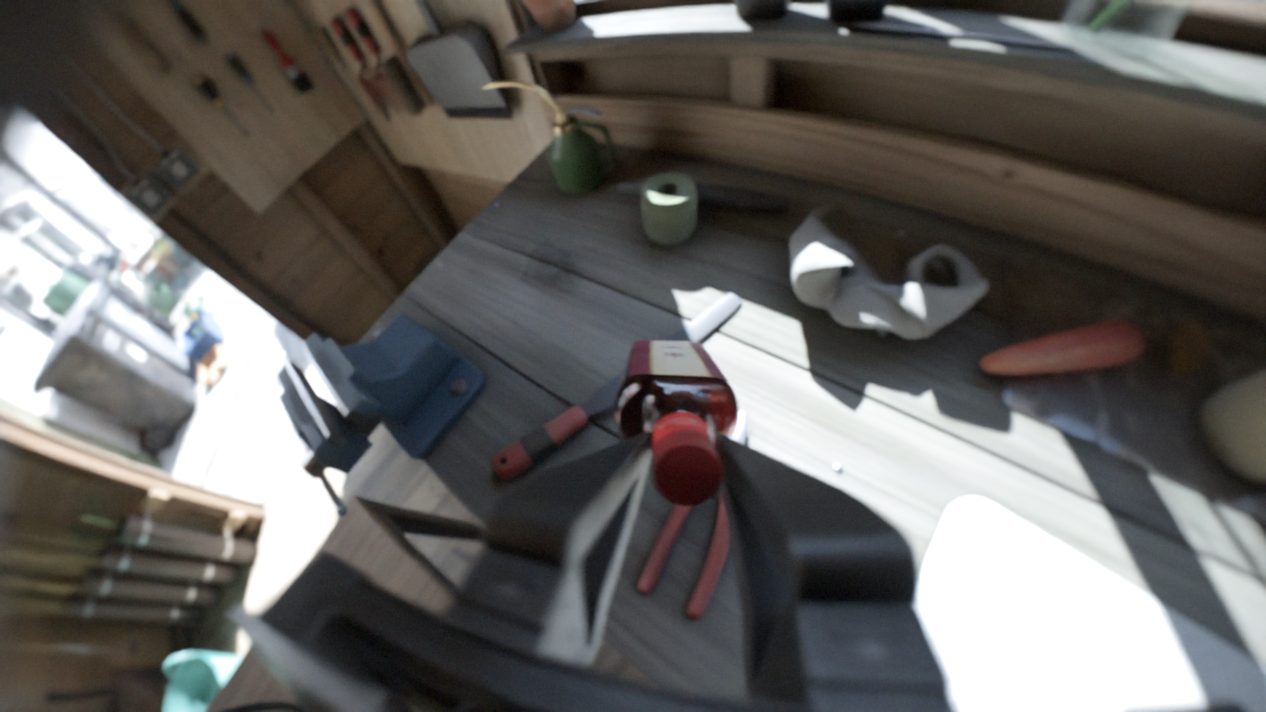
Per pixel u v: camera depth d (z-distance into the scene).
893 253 0.296
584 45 0.425
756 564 0.070
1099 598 0.088
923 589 0.154
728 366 0.320
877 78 0.309
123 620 0.936
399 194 1.483
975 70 0.198
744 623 0.064
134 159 0.799
